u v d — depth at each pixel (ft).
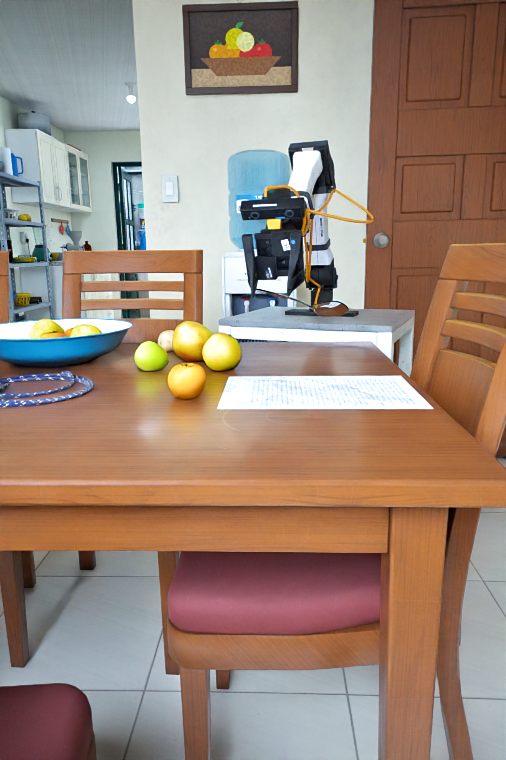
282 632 2.637
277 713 4.015
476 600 5.261
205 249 8.962
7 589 4.339
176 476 1.824
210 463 1.931
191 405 2.663
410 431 2.241
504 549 6.137
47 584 5.604
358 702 4.104
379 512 1.994
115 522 2.043
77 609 5.205
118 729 3.907
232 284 7.779
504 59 7.576
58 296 18.958
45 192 18.454
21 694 2.105
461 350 8.414
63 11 11.629
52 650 4.682
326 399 2.733
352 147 8.552
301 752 3.710
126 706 4.098
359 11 8.164
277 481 1.784
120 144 22.905
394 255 8.192
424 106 7.785
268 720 3.958
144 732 3.879
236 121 8.539
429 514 1.958
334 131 8.515
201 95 8.482
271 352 4.023
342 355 3.870
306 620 2.630
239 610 2.631
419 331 8.413
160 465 1.920
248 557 2.967
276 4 8.110
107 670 4.448
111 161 23.058
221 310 9.160
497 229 8.014
